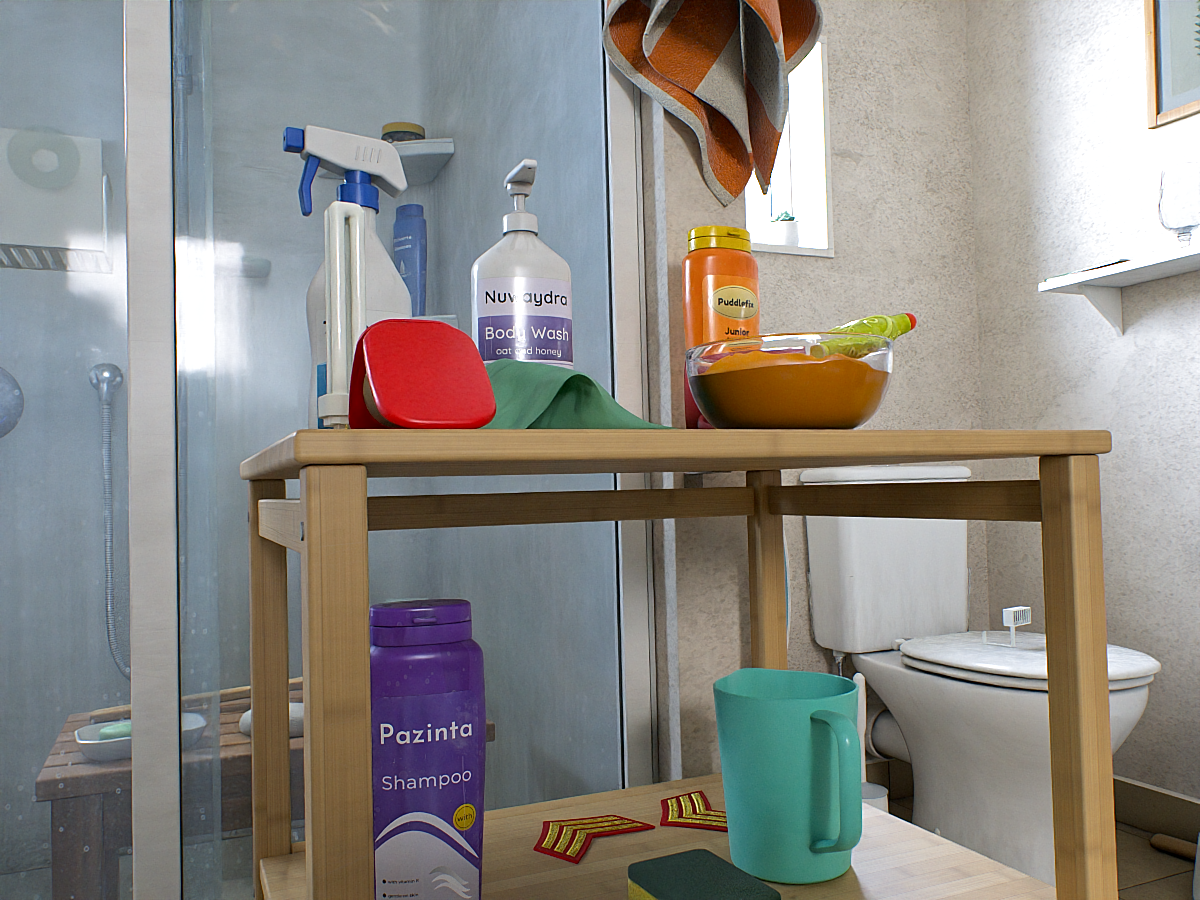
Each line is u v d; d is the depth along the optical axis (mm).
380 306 773
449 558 1802
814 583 2207
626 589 1031
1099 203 2175
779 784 691
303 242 1829
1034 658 1754
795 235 2304
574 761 1242
